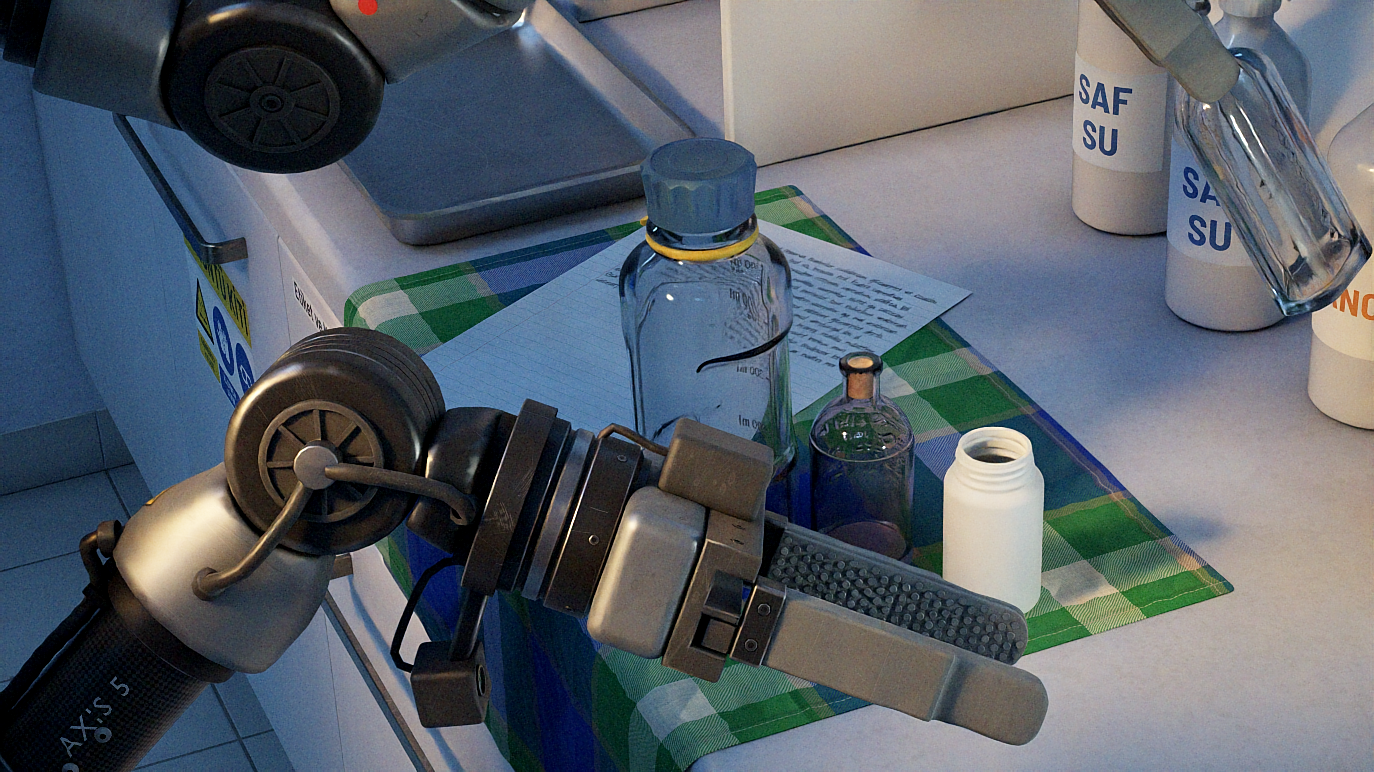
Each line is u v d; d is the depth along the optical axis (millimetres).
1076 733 1284
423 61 1255
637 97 1834
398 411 947
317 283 1746
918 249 1690
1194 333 1591
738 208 1310
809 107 1785
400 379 966
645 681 1331
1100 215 1691
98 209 2719
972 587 1349
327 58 1241
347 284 1686
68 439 3155
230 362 2268
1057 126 1827
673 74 1920
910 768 1267
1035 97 1854
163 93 1263
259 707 2800
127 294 2679
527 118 1866
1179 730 1283
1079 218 1708
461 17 1229
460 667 1000
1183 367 1560
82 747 987
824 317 1620
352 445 948
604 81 1882
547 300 1650
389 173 1803
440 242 1716
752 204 1321
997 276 1658
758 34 1745
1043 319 1612
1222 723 1287
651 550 930
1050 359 1573
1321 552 1401
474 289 1666
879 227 1716
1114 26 1626
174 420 2599
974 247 1690
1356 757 1262
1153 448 1489
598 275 1674
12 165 2978
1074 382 1550
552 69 1932
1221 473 1466
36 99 2929
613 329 1617
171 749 2748
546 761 1495
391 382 952
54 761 988
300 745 2394
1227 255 1562
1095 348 1581
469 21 1232
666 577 932
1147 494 1452
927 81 1813
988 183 1761
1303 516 1429
